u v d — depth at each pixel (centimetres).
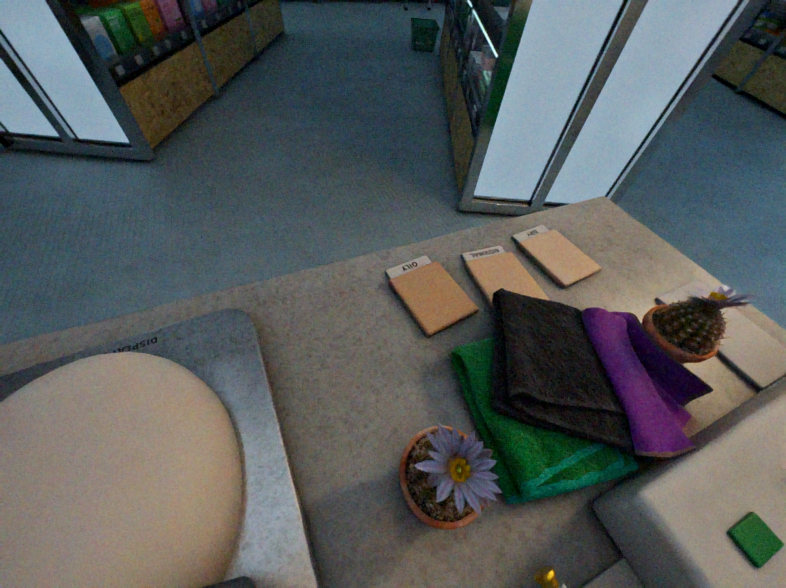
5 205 150.0
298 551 20.3
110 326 31.4
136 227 146.9
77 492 16.3
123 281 127.0
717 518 19.4
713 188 207.9
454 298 35.6
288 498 22.1
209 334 29.7
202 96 221.9
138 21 168.0
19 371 26.3
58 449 17.4
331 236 152.5
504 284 37.5
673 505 19.7
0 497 15.9
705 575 17.7
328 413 27.6
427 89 283.8
